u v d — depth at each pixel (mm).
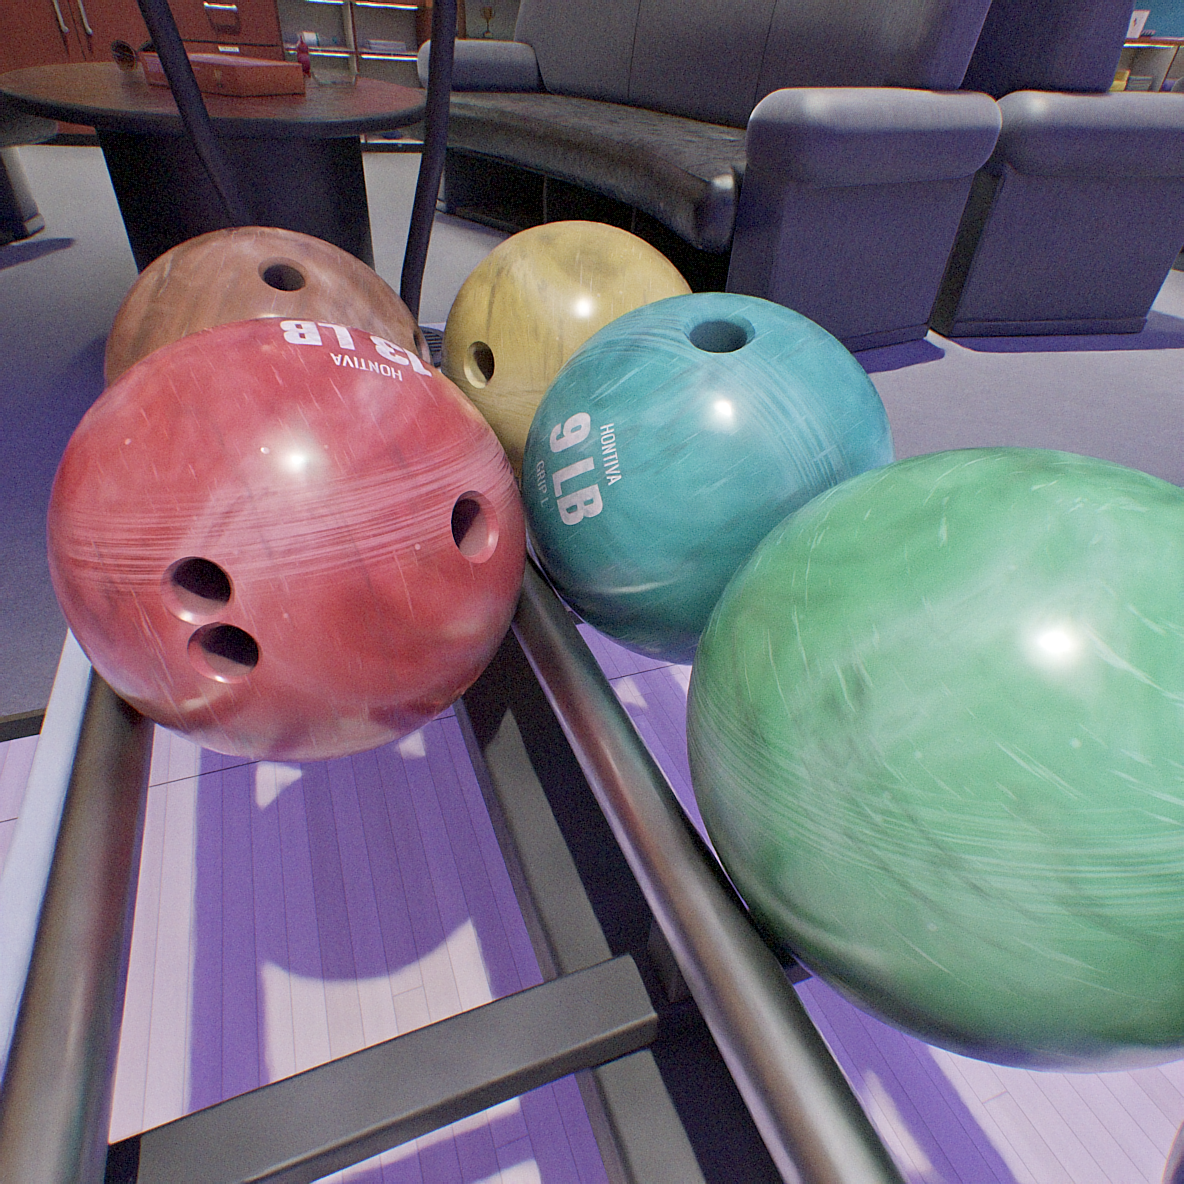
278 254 474
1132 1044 211
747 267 1876
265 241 480
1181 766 189
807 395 364
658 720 955
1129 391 1975
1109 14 1870
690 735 291
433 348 754
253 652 322
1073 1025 208
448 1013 665
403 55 4316
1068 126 1929
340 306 477
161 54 943
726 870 284
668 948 304
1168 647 196
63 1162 223
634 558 376
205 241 480
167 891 742
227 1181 264
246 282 457
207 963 690
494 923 731
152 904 731
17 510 1271
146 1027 646
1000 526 223
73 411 1575
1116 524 217
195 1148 271
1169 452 1686
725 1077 327
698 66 2541
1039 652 200
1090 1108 636
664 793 317
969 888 202
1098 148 1972
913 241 1993
